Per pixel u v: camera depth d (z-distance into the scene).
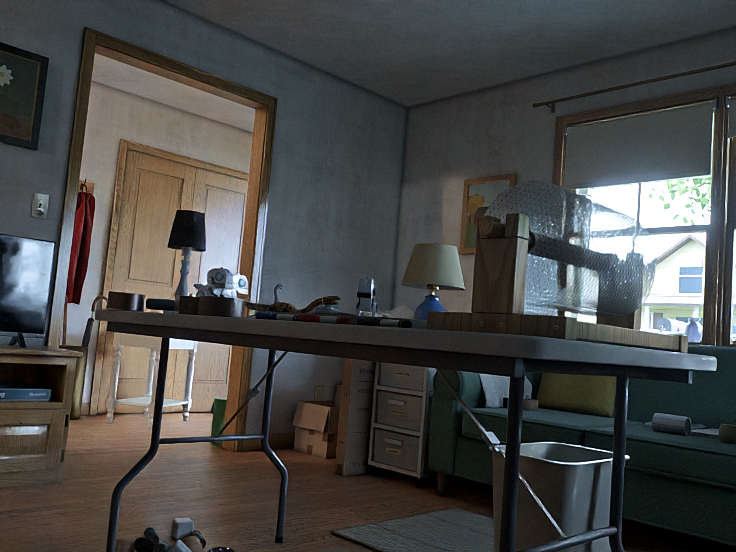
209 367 5.789
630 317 1.494
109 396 4.779
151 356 5.266
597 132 3.973
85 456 3.561
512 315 1.165
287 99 4.336
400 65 4.344
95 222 5.116
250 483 3.248
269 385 2.339
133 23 3.627
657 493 2.573
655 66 3.790
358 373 3.674
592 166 3.969
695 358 1.399
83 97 3.429
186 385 5.177
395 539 2.502
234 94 4.065
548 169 4.195
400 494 3.276
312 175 4.475
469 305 4.495
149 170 5.419
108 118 5.190
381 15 3.697
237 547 2.281
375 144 4.880
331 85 4.593
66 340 4.965
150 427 4.689
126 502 2.730
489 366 1.068
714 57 3.569
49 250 3.109
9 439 2.807
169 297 5.533
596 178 3.942
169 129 5.539
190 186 5.669
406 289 4.907
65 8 3.383
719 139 3.489
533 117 4.317
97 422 4.747
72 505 2.623
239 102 4.201
